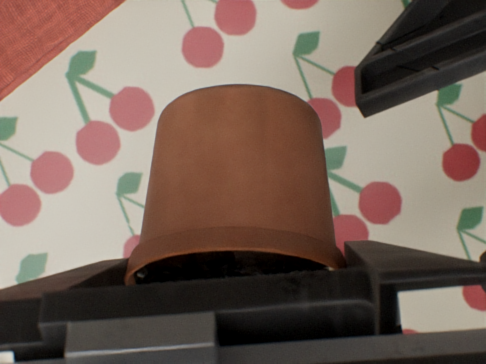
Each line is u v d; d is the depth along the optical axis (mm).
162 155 268
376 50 240
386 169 470
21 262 468
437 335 169
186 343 165
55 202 467
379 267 187
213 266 247
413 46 235
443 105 469
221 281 174
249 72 467
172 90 466
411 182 470
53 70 465
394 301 181
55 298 174
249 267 268
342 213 470
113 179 467
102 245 468
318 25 467
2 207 466
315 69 467
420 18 243
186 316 169
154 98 466
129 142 467
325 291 171
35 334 175
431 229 471
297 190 258
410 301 472
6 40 458
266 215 250
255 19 466
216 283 174
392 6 467
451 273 178
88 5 456
